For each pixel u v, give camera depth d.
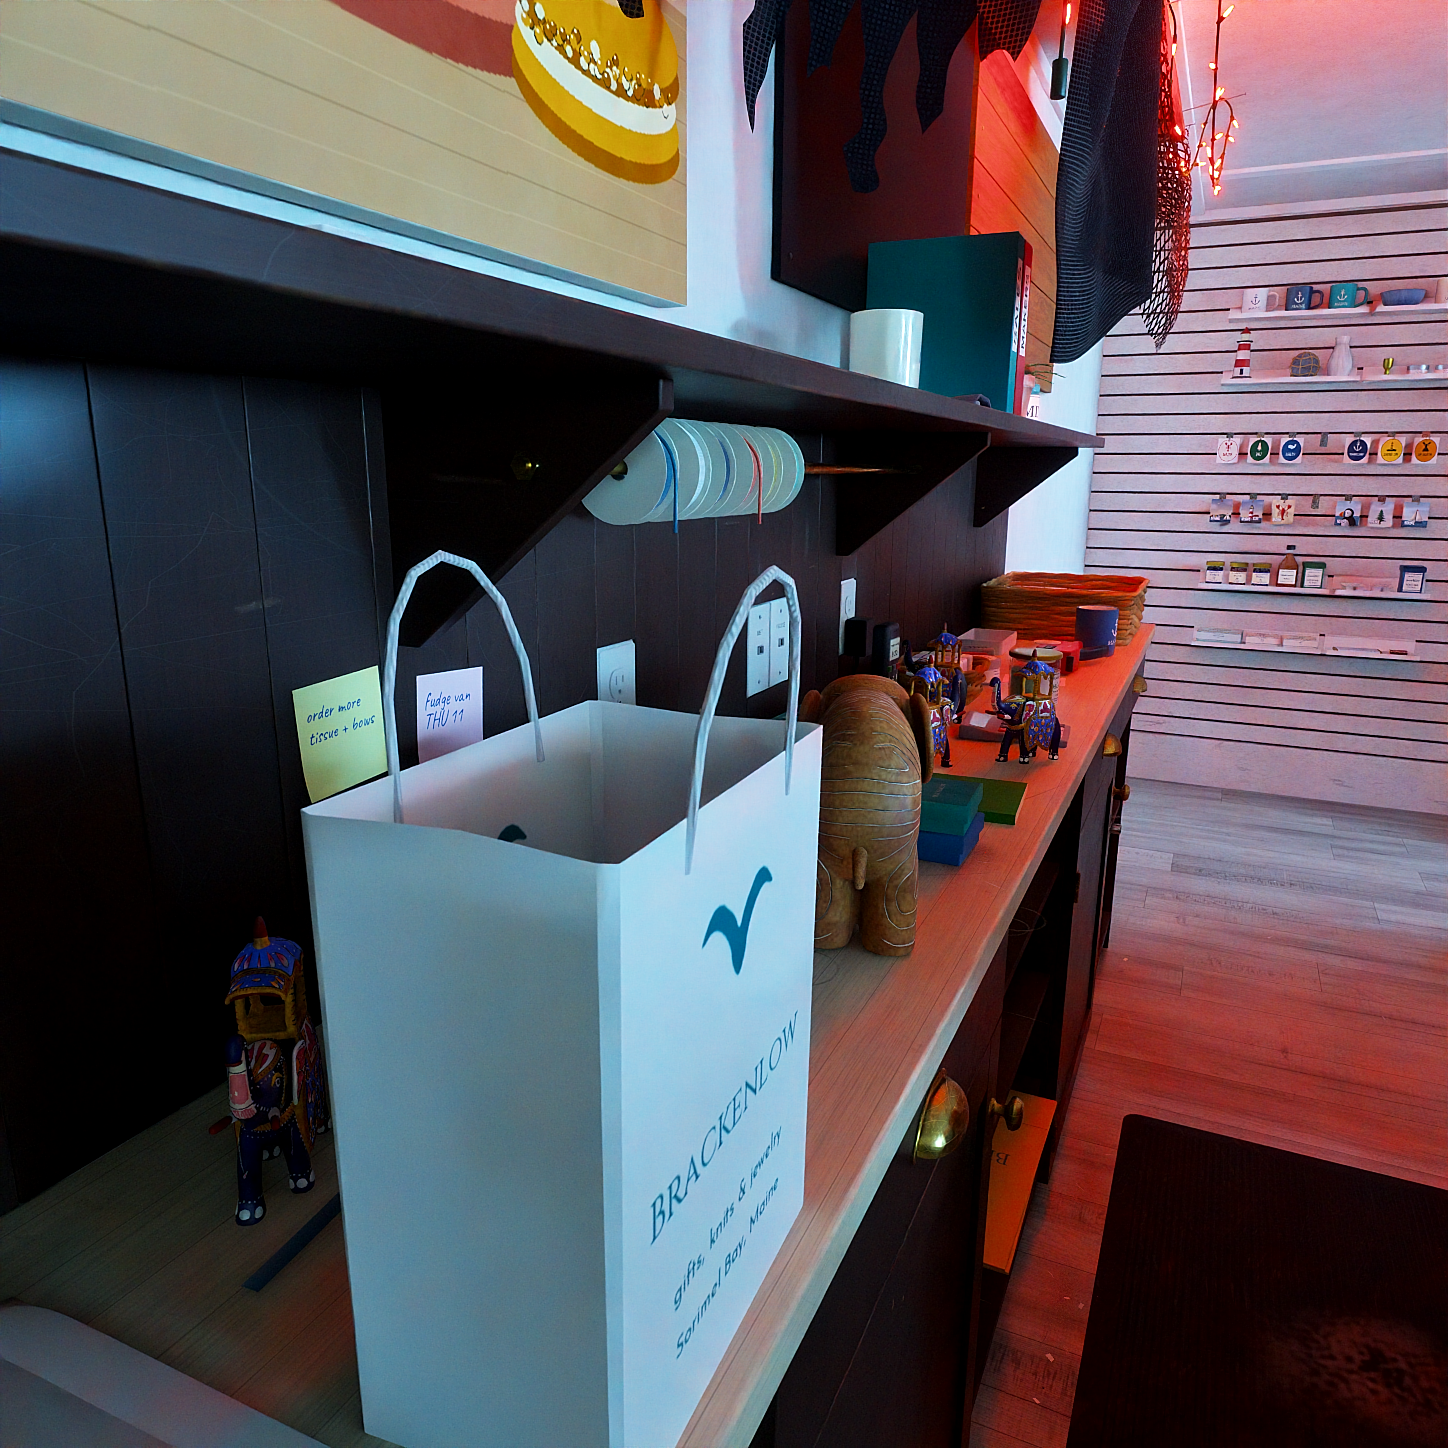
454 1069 0.366
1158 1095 2.206
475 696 0.836
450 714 0.811
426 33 0.678
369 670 0.728
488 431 0.680
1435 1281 1.698
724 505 0.903
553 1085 0.344
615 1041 0.329
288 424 0.645
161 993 0.607
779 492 0.985
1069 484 3.766
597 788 0.547
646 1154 0.356
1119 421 4.239
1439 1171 1.972
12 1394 0.419
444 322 0.394
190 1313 0.477
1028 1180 1.474
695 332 0.570
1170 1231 1.804
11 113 0.475
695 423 0.840
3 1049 0.528
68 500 0.528
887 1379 0.804
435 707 0.794
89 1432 0.403
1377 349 3.823
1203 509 4.176
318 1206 0.547
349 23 0.621
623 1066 0.332
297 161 0.599
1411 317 3.760
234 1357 0.454
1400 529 3.909
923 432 1.481
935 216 1.832
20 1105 0.539
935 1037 0.716
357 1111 0.382
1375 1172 1.966
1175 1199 1.883
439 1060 0.367
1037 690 1.400
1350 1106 2.173
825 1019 0.737
